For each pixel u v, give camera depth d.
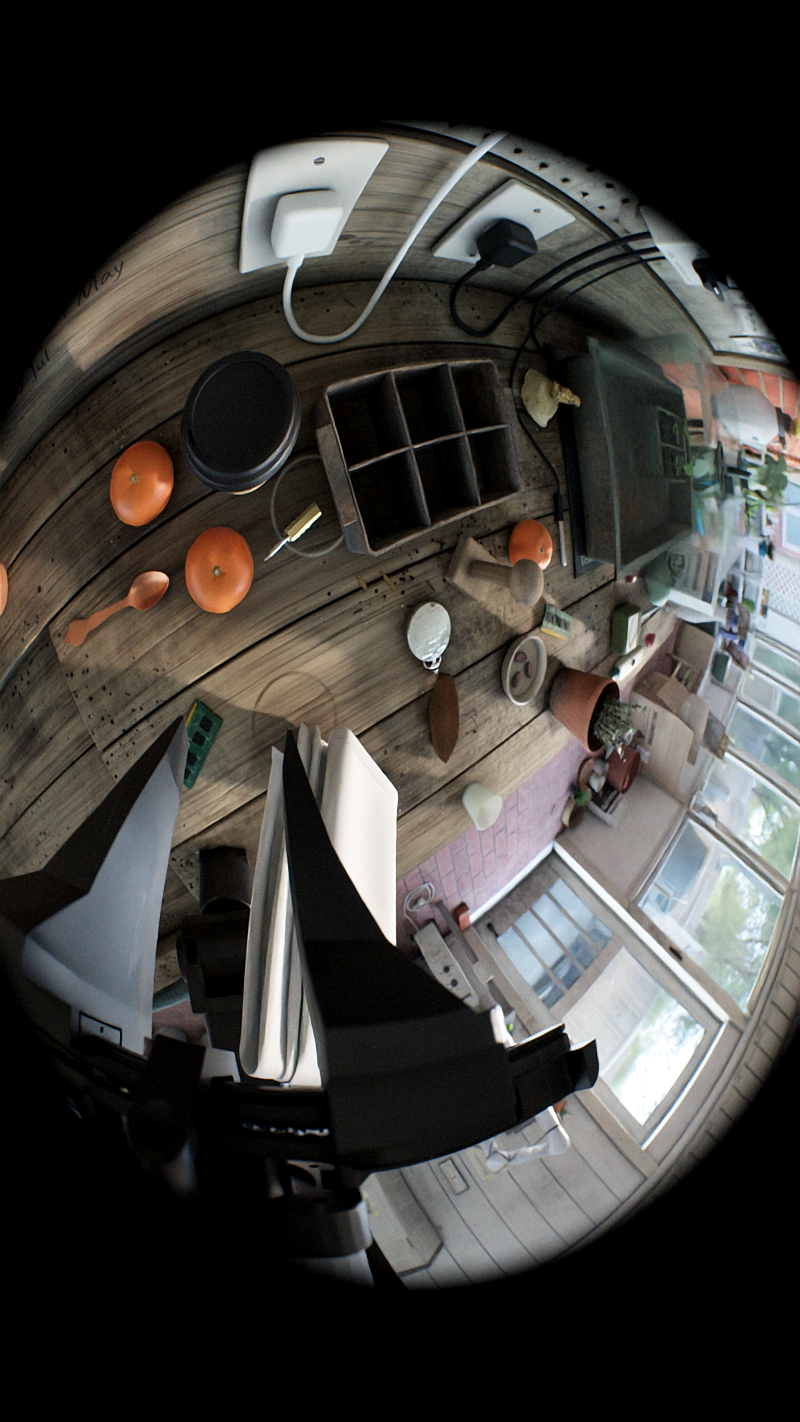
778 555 2.499
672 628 0.651
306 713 0.293
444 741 0.376
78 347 0.058
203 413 0.105
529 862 2.442
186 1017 1.355
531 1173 0.820
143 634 0.202
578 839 2.466
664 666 2.819
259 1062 0.108
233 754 0.270
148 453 0.140
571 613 0.424
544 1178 0.764
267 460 0.129
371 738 0.334
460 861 1.965
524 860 2.385
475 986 1.881
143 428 0.149
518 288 0.218
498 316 0.238
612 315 0.240
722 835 1.823
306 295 0.166
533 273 0.183
